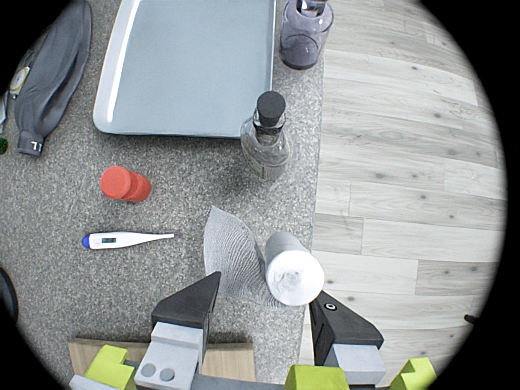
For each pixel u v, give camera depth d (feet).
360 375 0.295
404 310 3.509
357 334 0.340
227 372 0.725
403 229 3.625
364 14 3.990
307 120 0.831
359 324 0.368
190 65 0.866
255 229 0.808
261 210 0.813
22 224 0.866
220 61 0.860
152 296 0.809
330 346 0.342
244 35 0.864
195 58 0.867
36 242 0.855
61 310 0.824
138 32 0.896
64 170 0.872
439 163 3.675
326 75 3.921
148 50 0.884
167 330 0.332
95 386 0.253
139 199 0.811
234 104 0.841
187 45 0.875
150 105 0.861
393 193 3.684
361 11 3.999
